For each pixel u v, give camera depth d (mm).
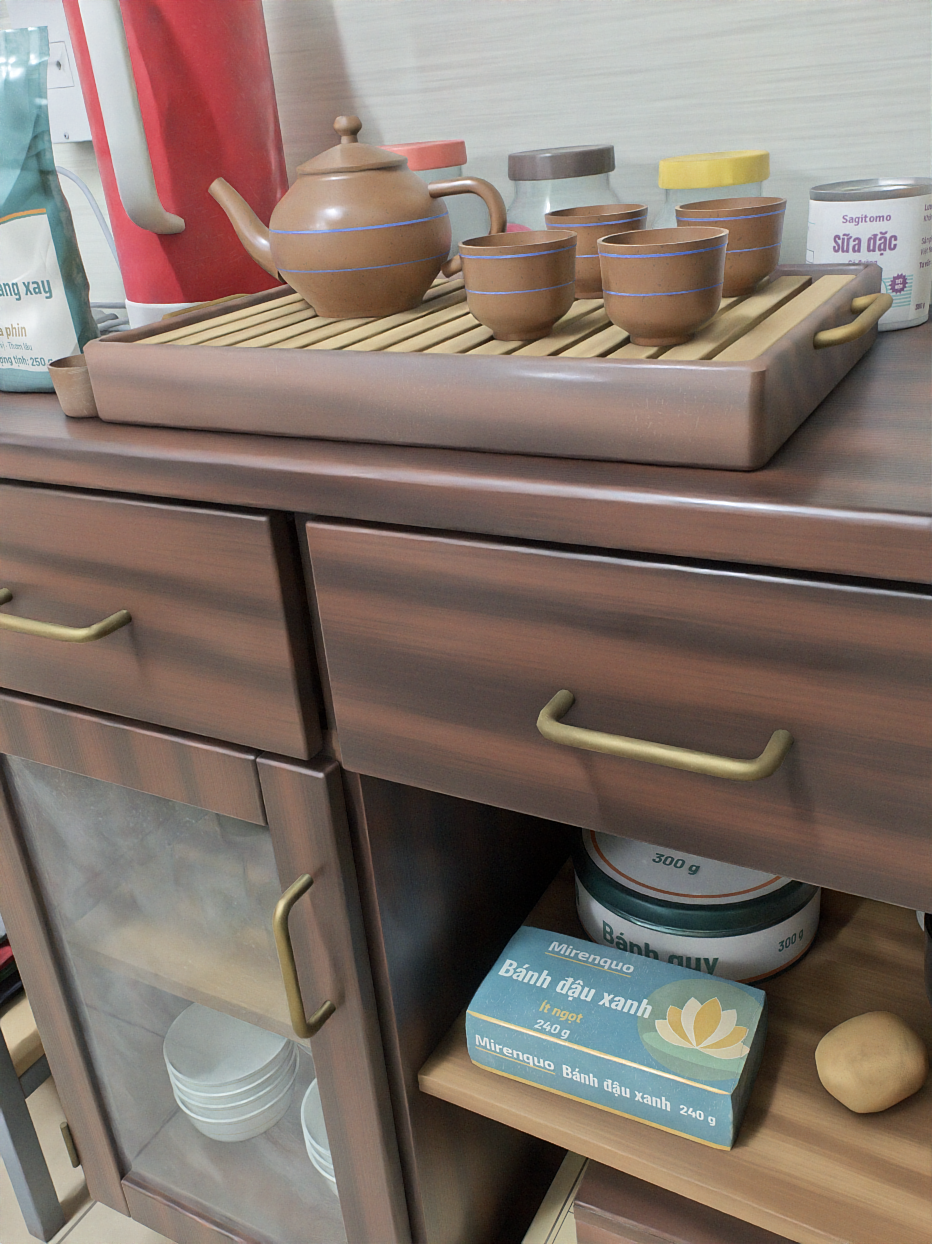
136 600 653
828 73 742
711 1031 718
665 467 488
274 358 566
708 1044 709
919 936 849
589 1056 713
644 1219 866
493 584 523
